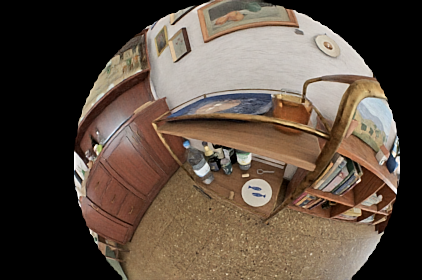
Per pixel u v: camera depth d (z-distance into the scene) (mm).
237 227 611
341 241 243
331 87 169
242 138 143
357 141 156
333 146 61
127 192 466
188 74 427
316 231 438
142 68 282
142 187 630
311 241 398
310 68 169
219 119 190
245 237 550
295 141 125
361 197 169
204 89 500
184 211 726
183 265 363
